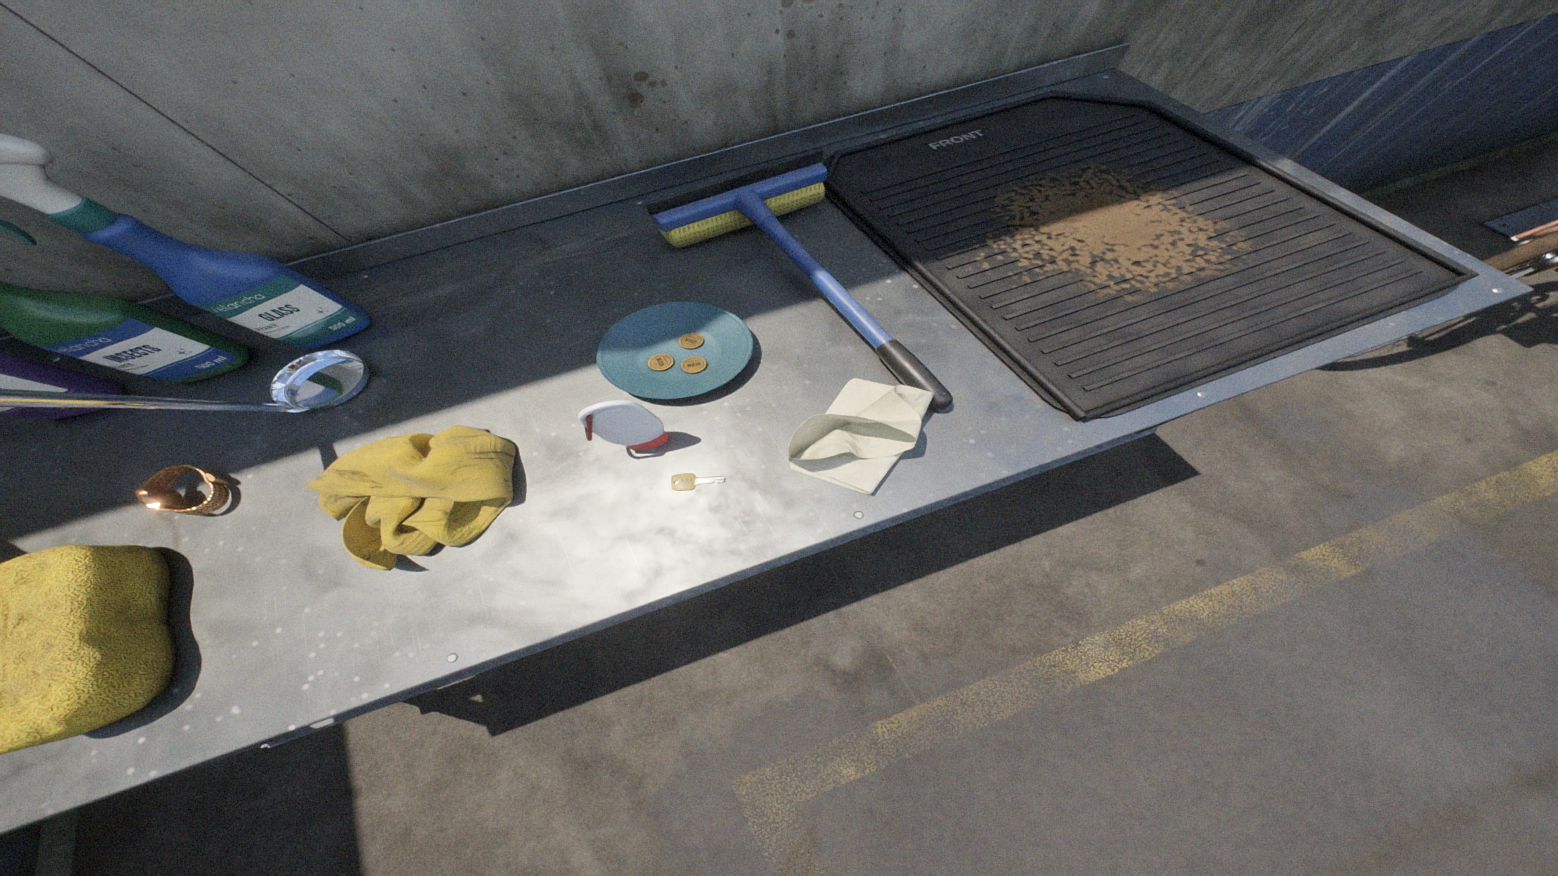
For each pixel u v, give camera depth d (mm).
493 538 401
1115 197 534
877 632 1033
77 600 343
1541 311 1306
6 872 875
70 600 341
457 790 946
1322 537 1070
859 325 448
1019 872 841
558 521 405
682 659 1031
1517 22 911
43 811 329
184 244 387
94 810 967
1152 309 464
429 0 374
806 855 869
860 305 453
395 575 391
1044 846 855
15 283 463
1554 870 803
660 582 376
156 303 517
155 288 514
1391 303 442
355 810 941
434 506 384
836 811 895
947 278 498
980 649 1007
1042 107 624
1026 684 972
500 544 398
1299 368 430
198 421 475
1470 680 931
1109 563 1071
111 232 349
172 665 364
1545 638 956
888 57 548
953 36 550
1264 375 429
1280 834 844
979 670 988
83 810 967
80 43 335
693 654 1035
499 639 364
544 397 464
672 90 501
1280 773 883
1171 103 619
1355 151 1210
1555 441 1139
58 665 320
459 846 905
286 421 469
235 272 408
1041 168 565
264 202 470
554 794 934
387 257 559
